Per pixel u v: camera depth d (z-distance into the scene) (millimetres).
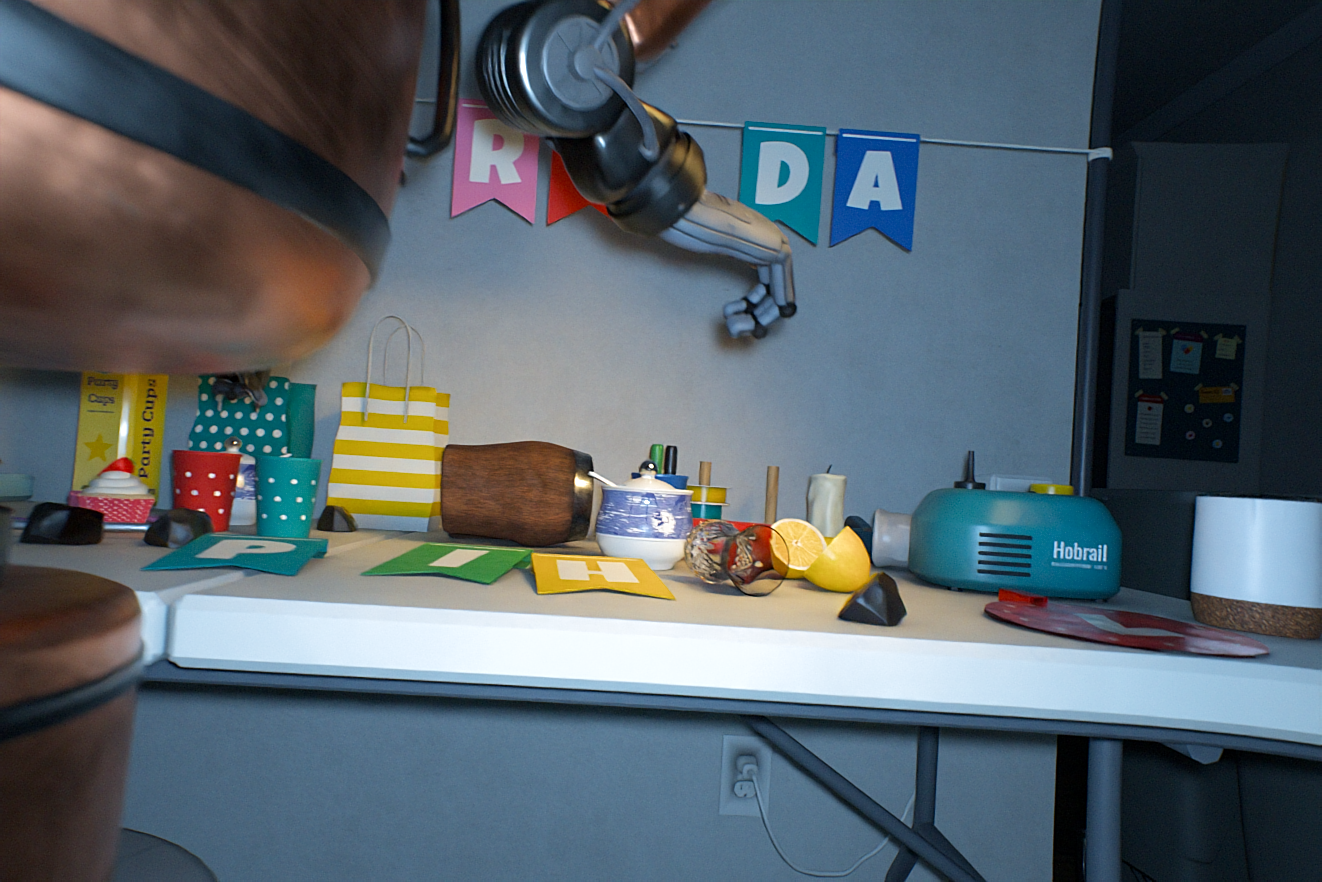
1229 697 525
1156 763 1439
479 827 1271
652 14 424
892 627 569
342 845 1264
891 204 1056
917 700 519
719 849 1281
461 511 946
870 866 1287
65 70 198
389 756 1270
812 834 1285
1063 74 1330
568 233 1300
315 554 753
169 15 216
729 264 1306
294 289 285
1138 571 1485
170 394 1275
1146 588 1467
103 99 205
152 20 213
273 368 1281
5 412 1267
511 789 1274
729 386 1301
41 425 1268
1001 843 1294
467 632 512
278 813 1263
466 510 946
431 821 1269
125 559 658
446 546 782
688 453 1296
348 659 509
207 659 508
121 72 207
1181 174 3726
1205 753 604
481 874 1269
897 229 1057
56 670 271
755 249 502
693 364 1300
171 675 572
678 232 484
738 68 1315
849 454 1303
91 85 203
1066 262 1322
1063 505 812
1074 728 590
